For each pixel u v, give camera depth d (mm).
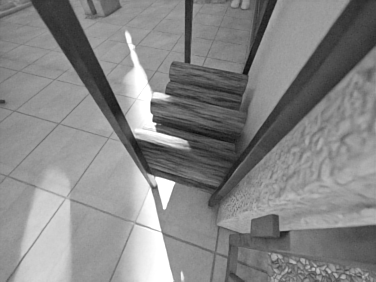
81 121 895
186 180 571
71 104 970
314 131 173
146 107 968
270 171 256
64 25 159
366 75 127
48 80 1100
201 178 483
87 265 536
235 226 498
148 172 538
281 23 470
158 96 484
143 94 1035
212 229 603
